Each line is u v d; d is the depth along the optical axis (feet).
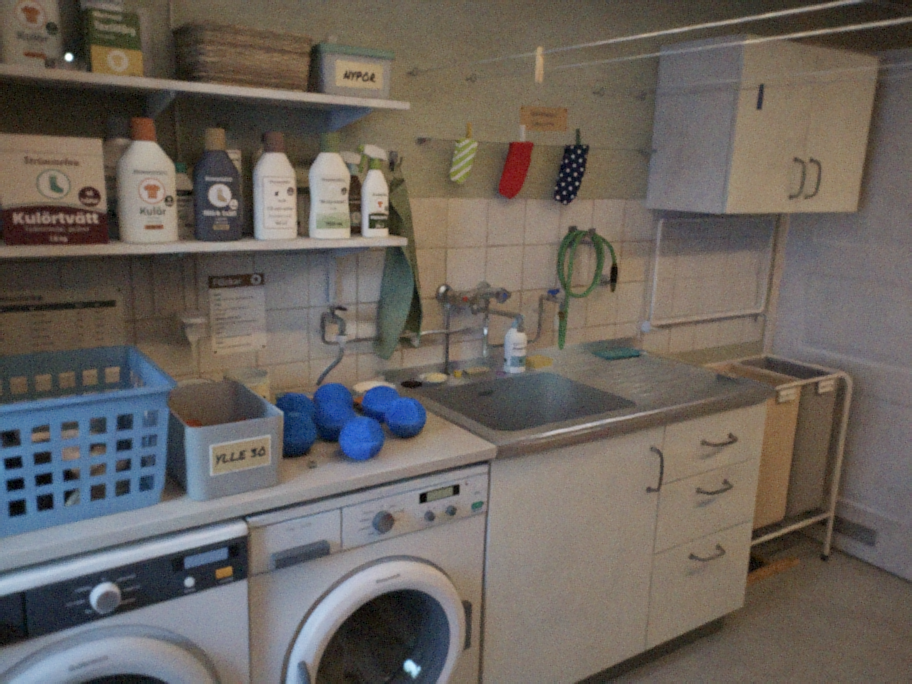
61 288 5.957
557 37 8.116
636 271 9.482
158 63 6.030
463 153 7.487
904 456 10.004
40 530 4.479
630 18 8.627
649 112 9.077
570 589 6.975
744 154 8.398
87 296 6.058
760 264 10.851
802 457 9.958
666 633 7.935
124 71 5.313
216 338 6.693
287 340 7.076
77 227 5.271
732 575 8.411
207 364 6.703
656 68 8.999
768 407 9.341
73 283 5.993
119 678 6.142
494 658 6.598
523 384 8.185
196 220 5.766
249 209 6.642
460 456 5.859
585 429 6.572
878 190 9.953
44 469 4.395
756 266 10.639
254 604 5.215
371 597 5.576
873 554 10.452
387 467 5.544
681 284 9.842
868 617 9.281
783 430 9.604
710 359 10.654
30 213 5.115
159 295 6.321
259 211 5.994
